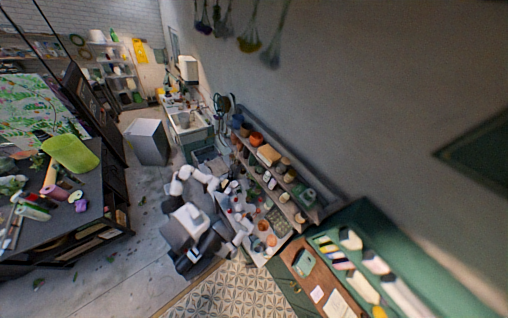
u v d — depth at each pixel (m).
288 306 1.645
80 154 1.364
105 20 2.669
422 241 0.681
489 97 0.413
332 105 0.840
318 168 1.082
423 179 0.610
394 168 0.689
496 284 0.516
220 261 1.846
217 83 1.944
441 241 0.620
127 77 3.517
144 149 2.310
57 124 1.546
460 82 0.449
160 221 2.034
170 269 1.677
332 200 1.070
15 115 1.300
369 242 0.643
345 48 0.686
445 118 0.503
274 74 1.112
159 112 3.909
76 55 2.701
